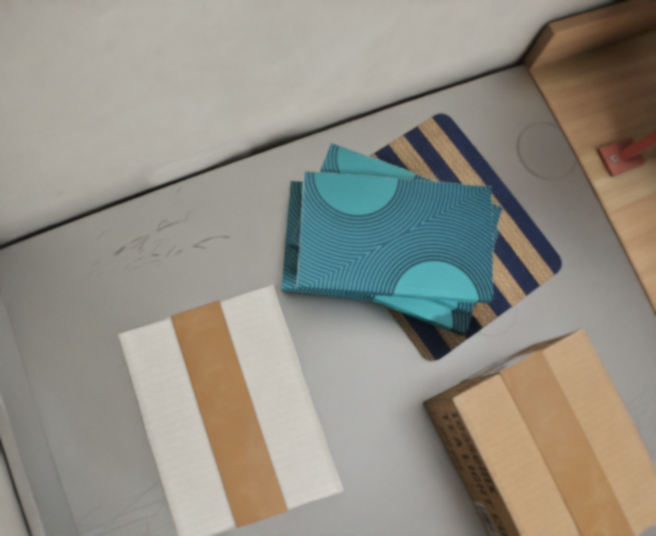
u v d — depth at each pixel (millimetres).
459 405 553
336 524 641
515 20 669
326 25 549
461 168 731
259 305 573
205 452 542
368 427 665
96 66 481
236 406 551
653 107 759
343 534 639
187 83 556
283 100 656
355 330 689
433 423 661
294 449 543
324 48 586
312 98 677
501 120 751
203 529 527
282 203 723
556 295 700
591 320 694
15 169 578
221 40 513
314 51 585
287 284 665
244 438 544
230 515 530
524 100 758
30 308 692
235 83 587
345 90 687
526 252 708
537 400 553
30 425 626
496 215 654
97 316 690
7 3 380
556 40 707
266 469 538
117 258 706
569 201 727
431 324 687
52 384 673
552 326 692
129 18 443
